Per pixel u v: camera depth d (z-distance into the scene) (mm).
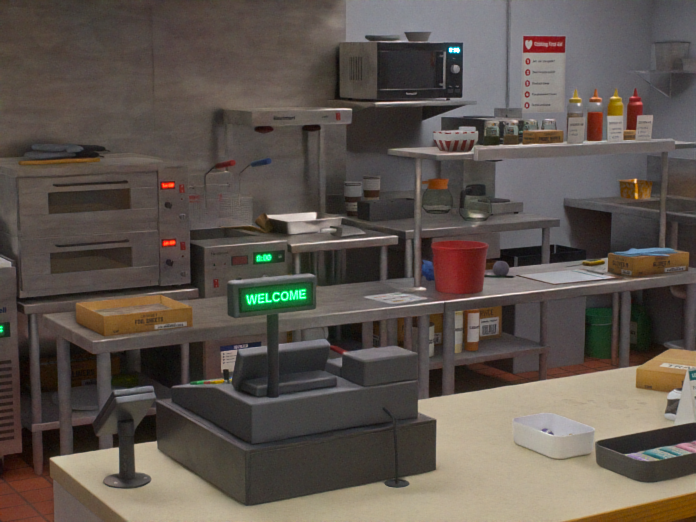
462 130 4649
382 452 2503
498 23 7238
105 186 5476
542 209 7563
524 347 6707
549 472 2570
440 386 6934
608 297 7907
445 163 7044
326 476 2445
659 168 7806
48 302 5364
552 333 7298
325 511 2350
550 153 4625
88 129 6116
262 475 2376
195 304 4351
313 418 2444
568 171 7624
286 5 6550
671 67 7399
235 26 6425
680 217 6817
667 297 7862
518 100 7375
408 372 2540
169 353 6075
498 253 6479
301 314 4184
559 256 7251
